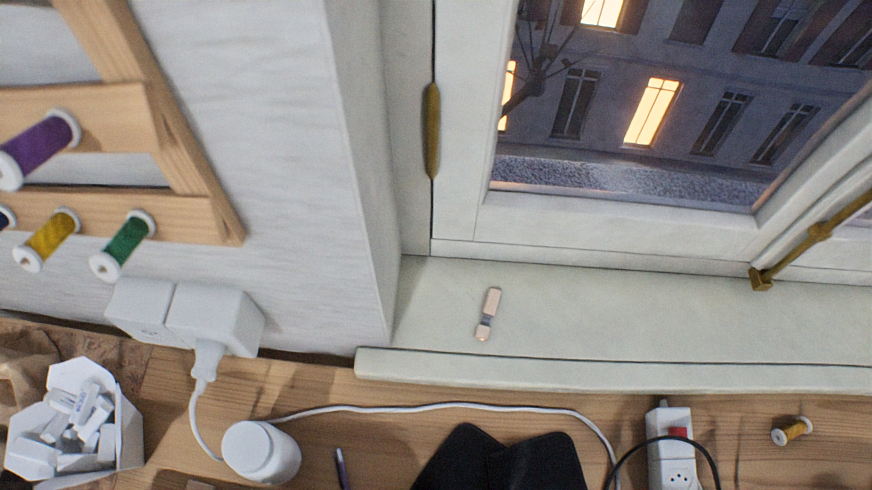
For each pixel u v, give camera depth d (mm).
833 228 462
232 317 472
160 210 320
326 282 453
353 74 275
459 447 571
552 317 619
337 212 347
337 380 621
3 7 199
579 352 593
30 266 294
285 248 402
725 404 582
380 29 353
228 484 547
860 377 551
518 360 590
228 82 243
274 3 199
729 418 572
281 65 231
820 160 421
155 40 217
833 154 405
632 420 581
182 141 268
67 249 451
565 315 620
